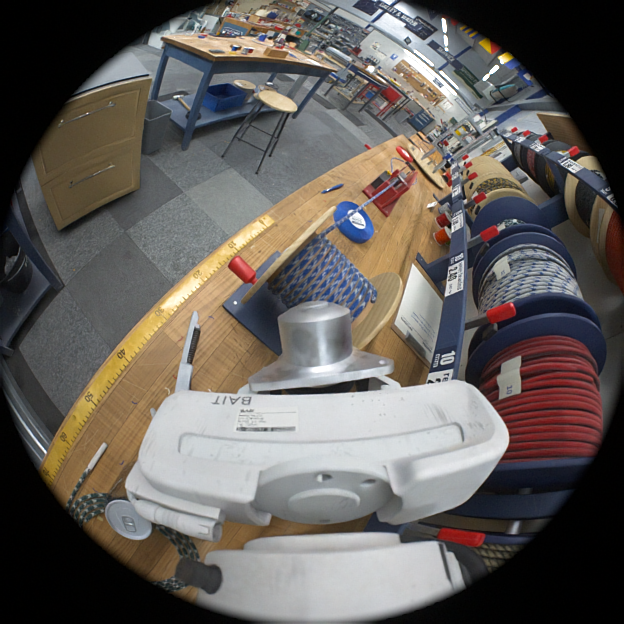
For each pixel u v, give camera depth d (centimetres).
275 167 191.7
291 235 56.1
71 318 80.4
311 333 14.6
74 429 20.5
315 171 219.8
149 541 19.0
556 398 16.0
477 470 6.8
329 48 338.1
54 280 70.4
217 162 160.1
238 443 10.2
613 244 16.8
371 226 71.1
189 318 38.3
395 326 65.5
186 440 9.9
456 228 50.8
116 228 106.3
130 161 87.2
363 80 379.4
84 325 84.6
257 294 46.2
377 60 529.6
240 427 10.9
